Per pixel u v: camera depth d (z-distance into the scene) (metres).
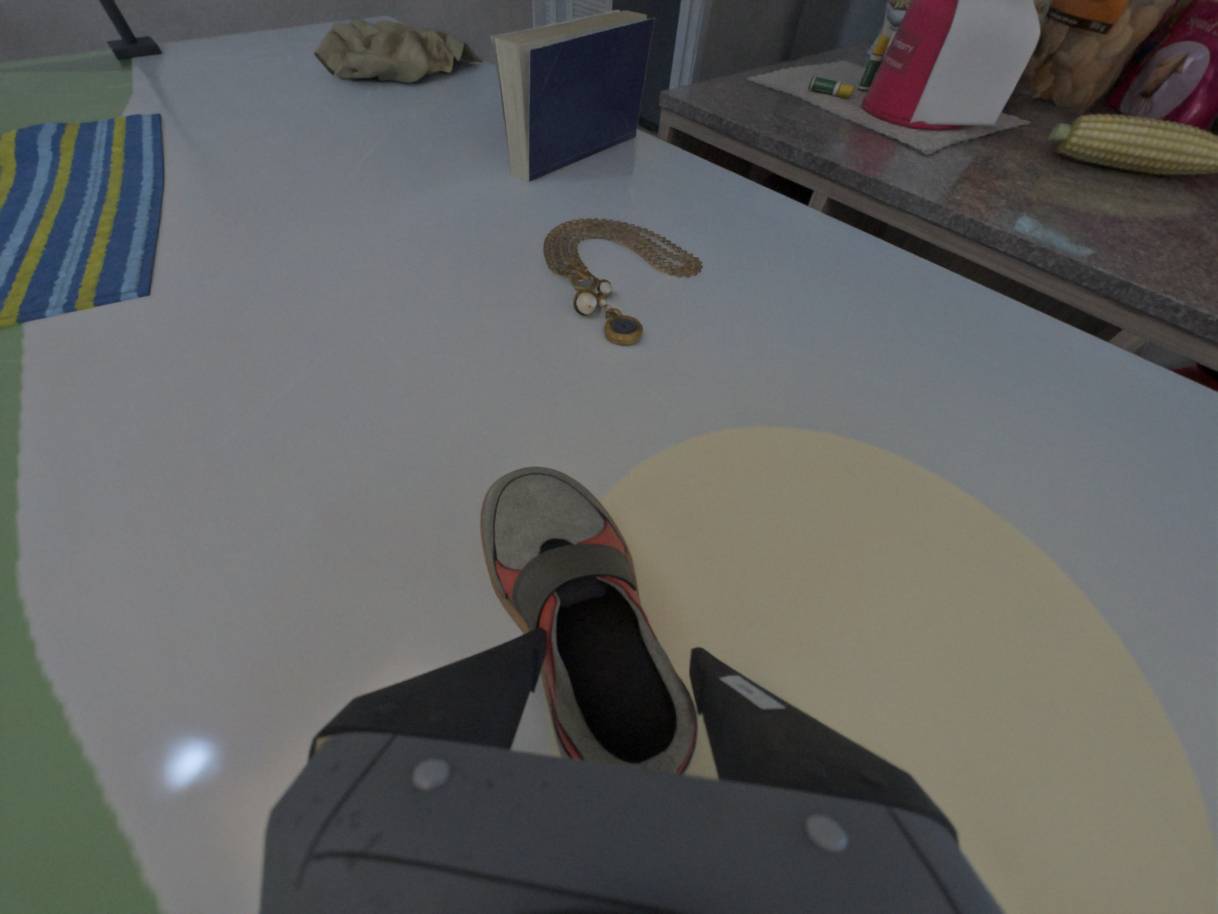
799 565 0.227
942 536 0.238
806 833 0.072
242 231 0.403
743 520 0.241
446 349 0.316
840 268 0.391
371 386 0.293
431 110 0.595
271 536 0.229
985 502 0.252
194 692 0.187
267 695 0.187
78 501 0.238
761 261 0.394
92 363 0.300
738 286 0.371
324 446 0.264
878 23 2.089
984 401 0.299
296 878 0.064
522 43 0.391
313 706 0.185
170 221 0.411
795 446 0.272
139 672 0.191
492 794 0.075
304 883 0.062
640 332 0.321
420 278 0.367
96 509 0.236
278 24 1.305
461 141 0.536
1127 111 0.656
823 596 0.217
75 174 0.456
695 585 0.219
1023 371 0.317
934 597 0.219
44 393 0.283
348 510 0.239
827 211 0.587
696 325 0.339
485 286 0.362
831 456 0.268
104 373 0.294
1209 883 0.159
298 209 0.429
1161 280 0.397
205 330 0.322
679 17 2.171
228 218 0.416
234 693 0.187
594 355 0.316
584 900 0.059
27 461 0.252
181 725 0.180
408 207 0.437
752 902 0.061
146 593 0.210
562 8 3.117
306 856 0.064
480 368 0.306
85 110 0.565
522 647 0.150
